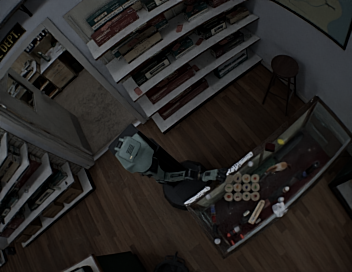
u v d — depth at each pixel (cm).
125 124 325.6
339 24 118.5
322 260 185.2
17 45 124.4
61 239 290.3
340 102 186.7
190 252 237.3
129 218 272.9
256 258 213.4
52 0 116.8
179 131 295.9
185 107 292.0
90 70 196.6
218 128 281.8
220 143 274.2
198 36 228.8
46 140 223.9
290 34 192.4
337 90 180.3
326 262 182.1
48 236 299.4
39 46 344.9
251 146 261.6
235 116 280.8
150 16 156.0
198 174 153.2
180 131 295.5
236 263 217.8
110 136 326.4
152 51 189.0
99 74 207.4
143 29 184.3
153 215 265.9
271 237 217.4
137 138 132.9
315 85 213.9
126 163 129.1
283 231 215.5
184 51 220.5
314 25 147.1
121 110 337.6
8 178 188.5
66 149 259.1
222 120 284.1
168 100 254.7
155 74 224.2
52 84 381.0
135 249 255.7
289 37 197.9
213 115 290.1
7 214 227.6
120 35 157.2
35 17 118.1
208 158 272.0
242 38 249.2
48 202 260.4
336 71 163.9
